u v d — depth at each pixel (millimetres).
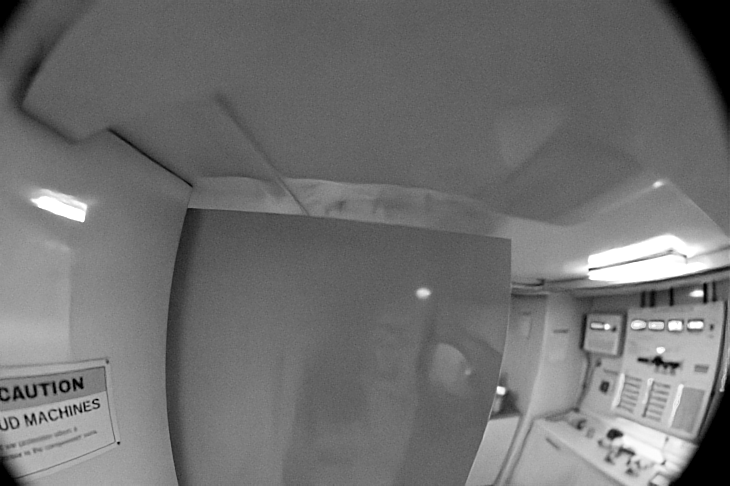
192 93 93
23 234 78
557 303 1401
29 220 84
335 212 391
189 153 228
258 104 152
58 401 86
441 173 220
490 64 62
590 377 1063
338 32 63
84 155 137
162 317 278
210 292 315
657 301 631
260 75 85
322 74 84
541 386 1274
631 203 149
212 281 318
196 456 257
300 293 302
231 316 305
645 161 61
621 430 513
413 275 293
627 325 815
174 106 147
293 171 261
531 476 875
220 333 301
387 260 300
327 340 287
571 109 64
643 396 468
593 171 117
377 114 154
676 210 105
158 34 53
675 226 130
